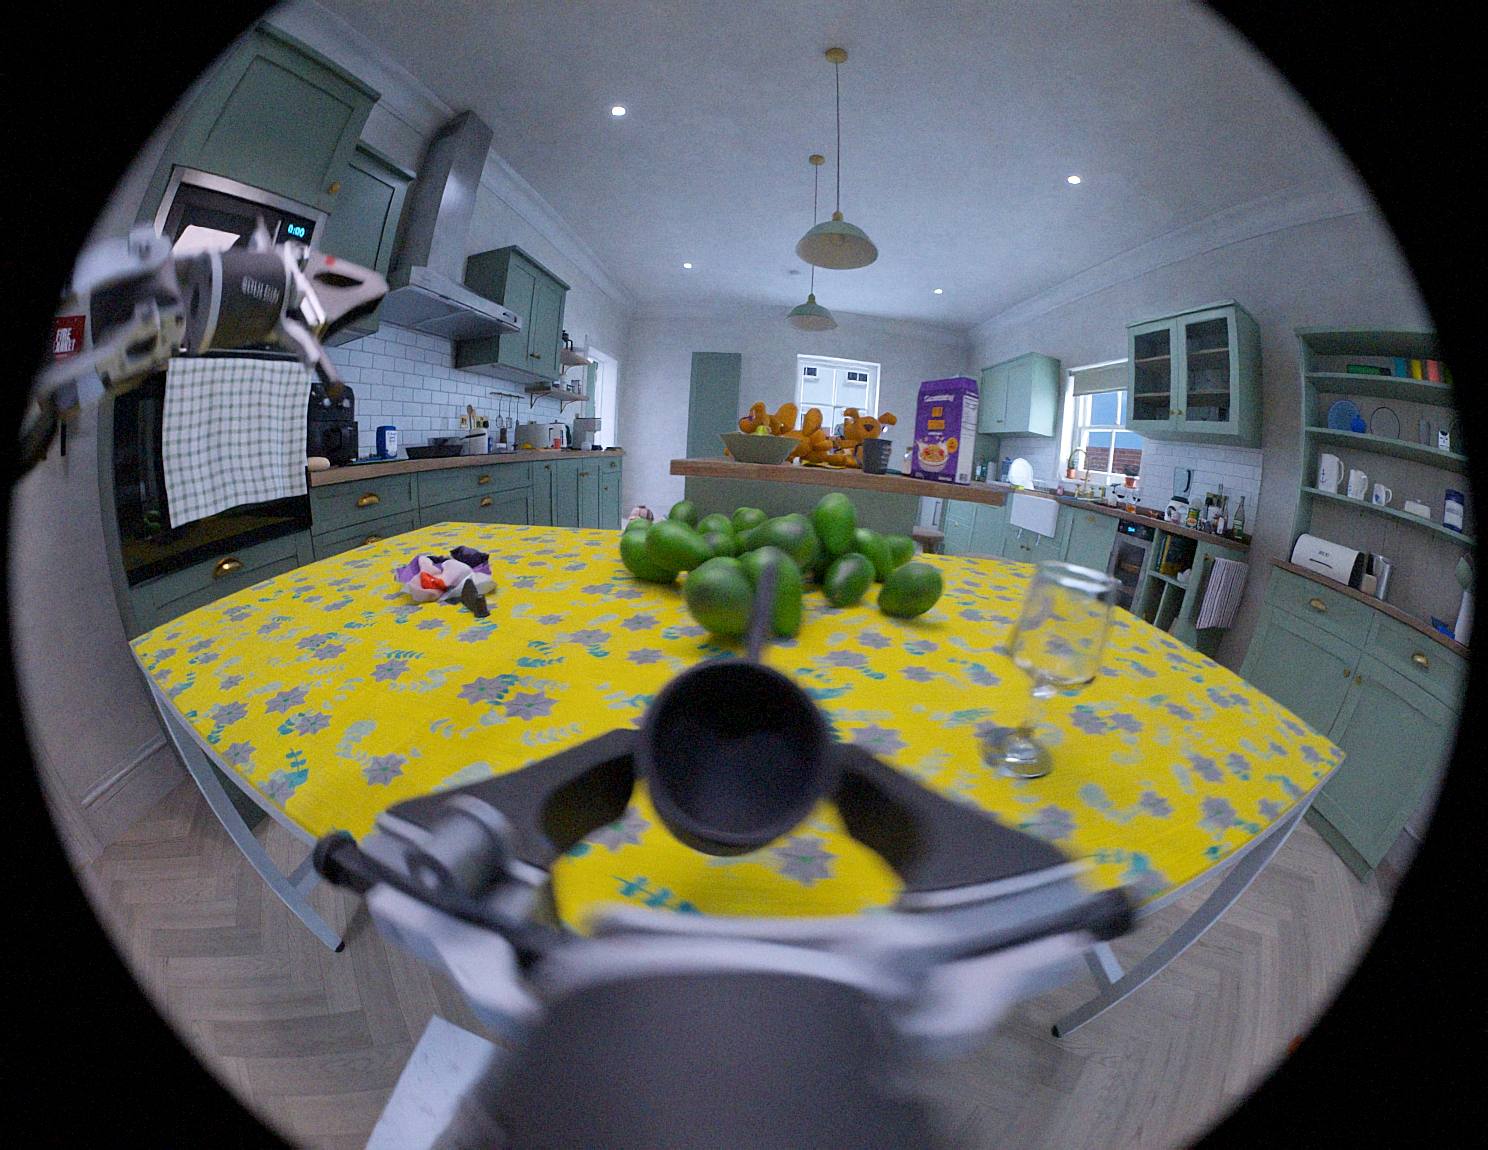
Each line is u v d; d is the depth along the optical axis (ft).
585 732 0.864
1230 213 2.128
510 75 2.794
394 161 2.434
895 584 1.576
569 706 0.950
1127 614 1.833
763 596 0.594
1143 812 0.552
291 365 1.876
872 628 1.561
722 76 3.552
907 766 0.811
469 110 3.289
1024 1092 0.730
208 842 1.114
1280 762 0.484
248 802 1.639
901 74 3.034
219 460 1.390
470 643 1.184
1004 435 12.281
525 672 1.071
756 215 8.235
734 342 16.014
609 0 1.759
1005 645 1.434
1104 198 4.072
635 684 1.084
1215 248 3.033
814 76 3.427
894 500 3.306
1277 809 0.356
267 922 0.972
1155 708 0.922
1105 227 4.918
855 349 15.824
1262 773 0.489
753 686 0.527
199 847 0.994
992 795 0.701
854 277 11.460
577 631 1.363
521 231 7.146
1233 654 4.051
